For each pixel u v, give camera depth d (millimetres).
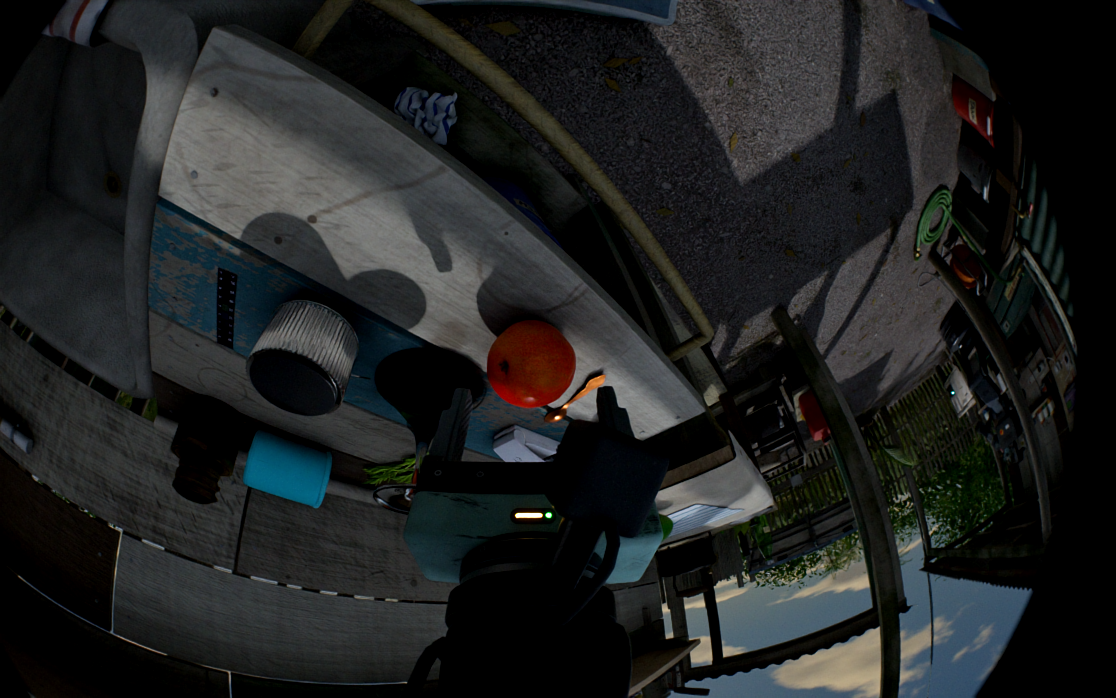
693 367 1191
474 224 226
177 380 338
